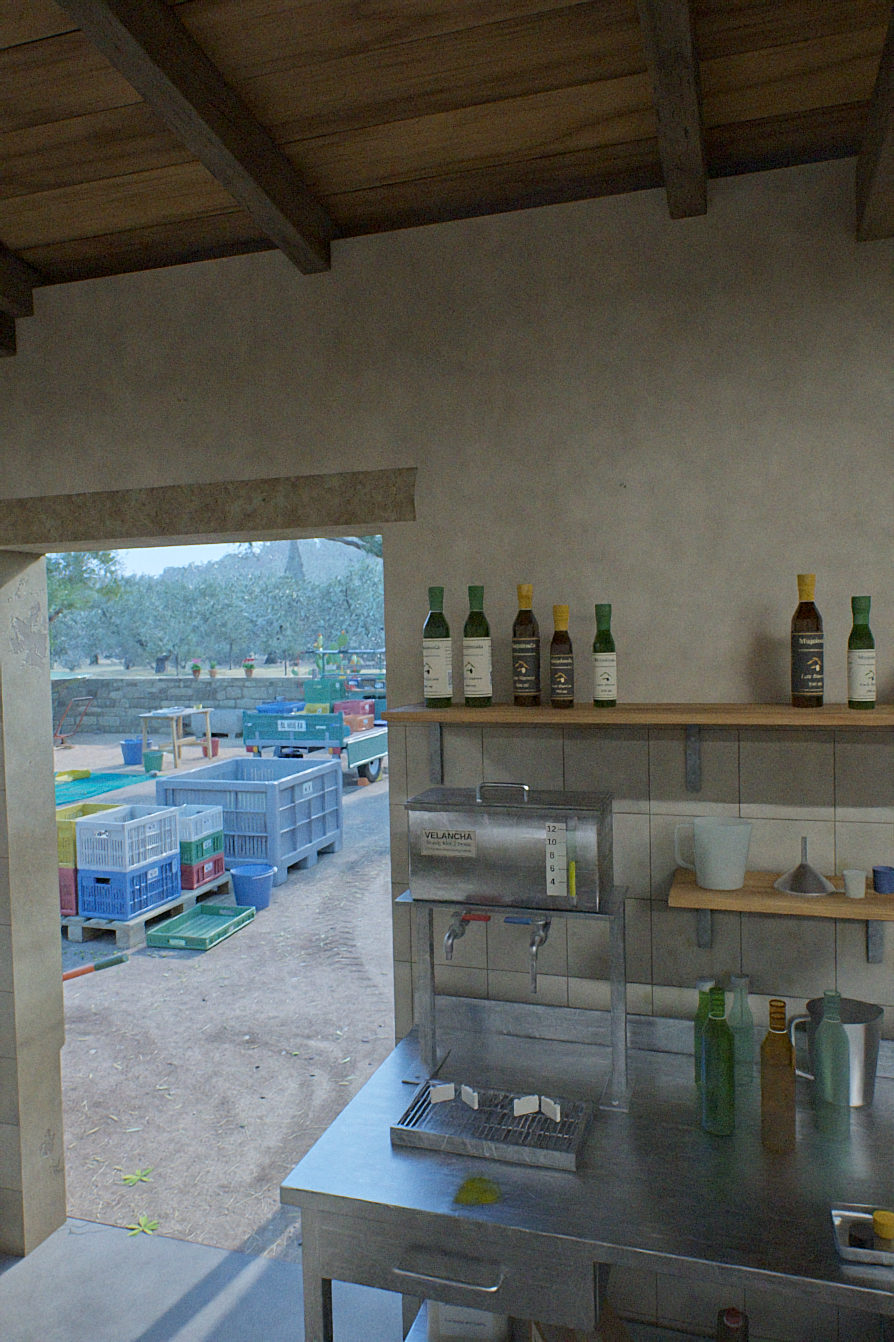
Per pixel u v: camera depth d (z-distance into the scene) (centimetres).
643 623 215.7
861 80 185.3
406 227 239.5
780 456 205.2
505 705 216.9
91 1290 263.4
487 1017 226.6
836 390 201.2
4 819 273.1
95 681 1781.3
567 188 221.8
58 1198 291.3
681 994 216.5
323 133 204.7
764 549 207.1
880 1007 194.7
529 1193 161.9
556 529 220.7
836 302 200.4
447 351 226.8
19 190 228.0
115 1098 372.8
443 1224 156.7
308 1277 169.5
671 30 155.9
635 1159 171.5
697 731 211.9
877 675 201.1
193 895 610.6
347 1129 184.0
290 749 1060.7
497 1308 156.8
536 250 219.2
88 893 564.1
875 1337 207.0
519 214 219.8
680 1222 153.1
